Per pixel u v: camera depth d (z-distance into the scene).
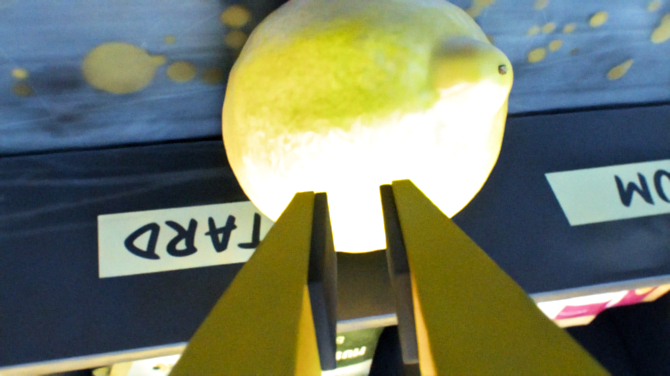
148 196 0.200
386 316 0.186
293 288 0.079
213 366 0.066
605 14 0.209
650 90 0.246
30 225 0.190
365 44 0.137
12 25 0.171
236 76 0.157
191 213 0.198
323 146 0.140
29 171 0.201
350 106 0.137
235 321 0.074
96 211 0.195
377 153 0.138
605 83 0.238
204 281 0.186
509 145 0.228
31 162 0.203
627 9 0.211
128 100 0.199
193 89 0.201
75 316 0.176
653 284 0.206
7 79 0.184
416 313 0.080
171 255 0.189
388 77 0.136
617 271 0.203
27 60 0.180
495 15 0.202
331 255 0.103
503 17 0.203
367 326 0.188
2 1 0.165
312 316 0.084
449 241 0.086
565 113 0.242
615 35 0.219
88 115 0.201
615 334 0.371
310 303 0.084
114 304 0.179
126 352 0.172
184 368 0.066
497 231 0.207
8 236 0.187
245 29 0.187
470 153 0.143
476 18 0.201
